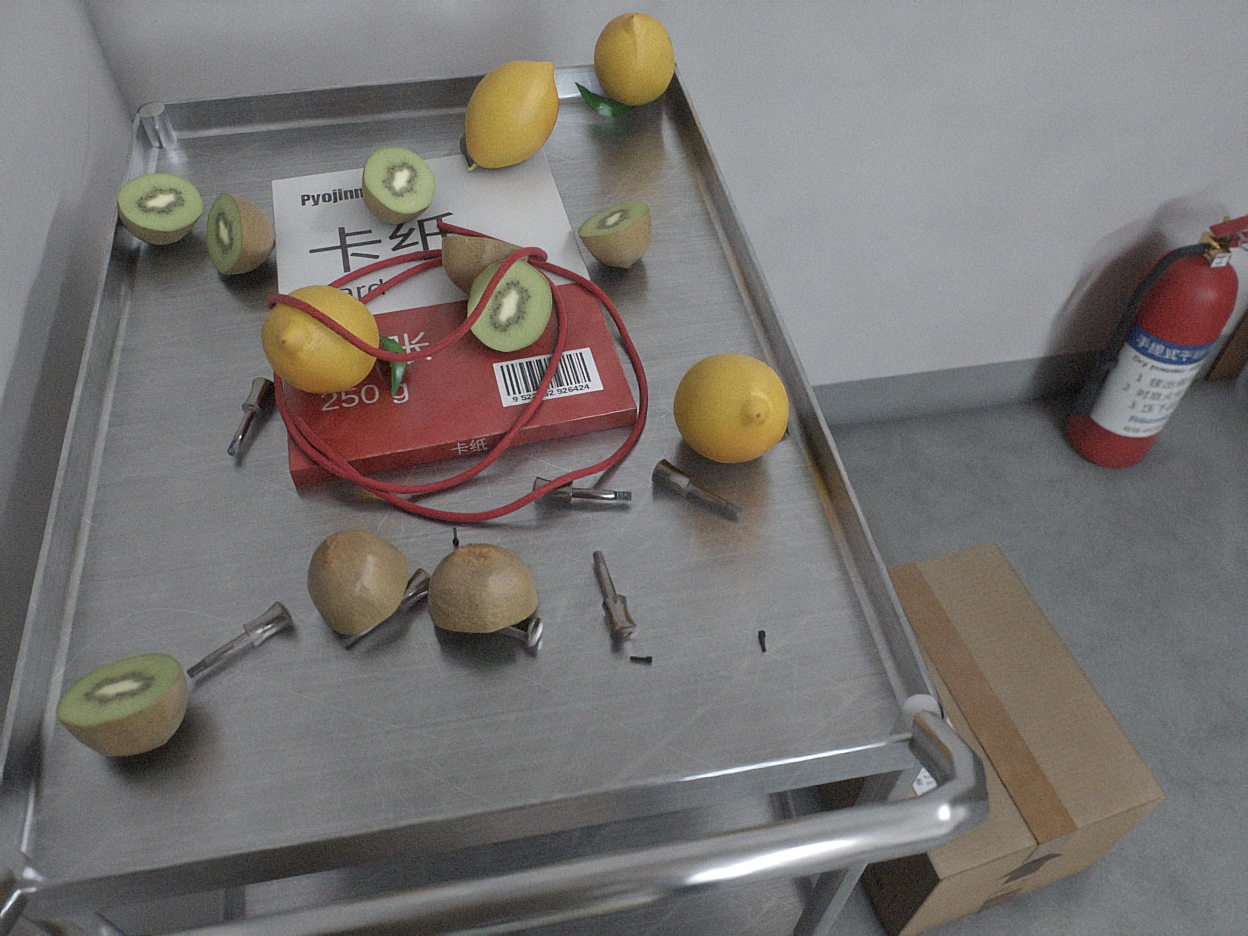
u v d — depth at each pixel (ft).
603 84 2.762
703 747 1.694
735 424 1.890
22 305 2.589
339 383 1.996
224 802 1.621
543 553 1.937
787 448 2.113
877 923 4.081
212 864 1.477
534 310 2.149
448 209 2.523
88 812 1.606
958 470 5.592
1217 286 4.687
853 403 5.659
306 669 1.774
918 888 3.630
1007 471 5.592
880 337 5.291
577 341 2.230
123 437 2.105
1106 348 5.127
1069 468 5.613
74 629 1.816
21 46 2.784
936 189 4.611
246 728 1.702
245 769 1.657
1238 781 4.476
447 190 2.573
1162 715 4.676
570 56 3.806
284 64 3.627
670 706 1.740
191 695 1.739
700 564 1.926
